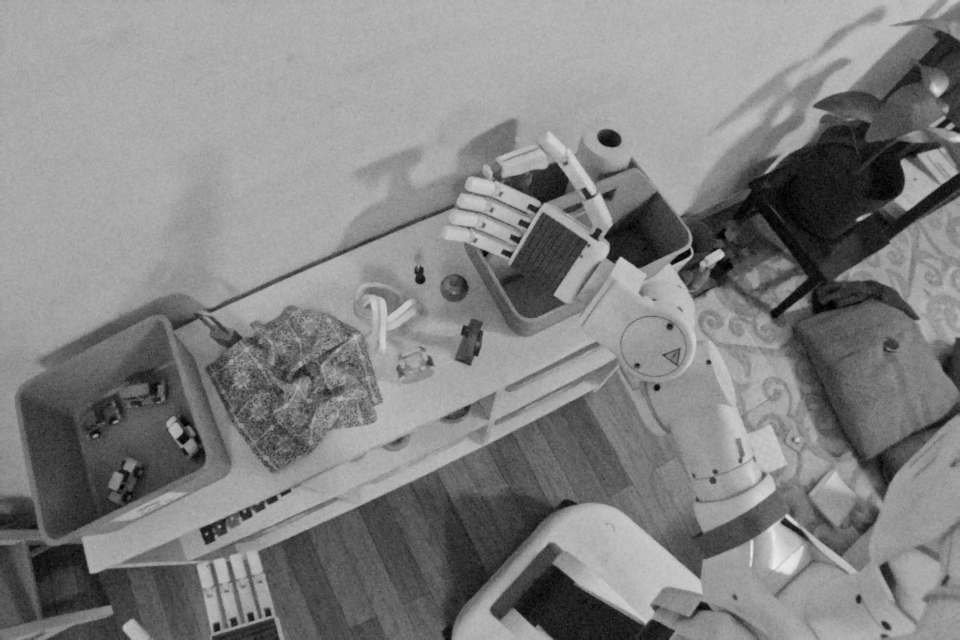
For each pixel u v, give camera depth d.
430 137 0.853
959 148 1.066
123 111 0.542
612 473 1.512
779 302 1.729
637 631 0.635
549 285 0.567
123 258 0.737
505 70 0.791
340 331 0.910
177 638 1.300
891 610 0.346
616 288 0.494
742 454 0.504
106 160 0.583
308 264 1.001
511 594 1.184
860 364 1.476
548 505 1.476
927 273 1.791
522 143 0.984
